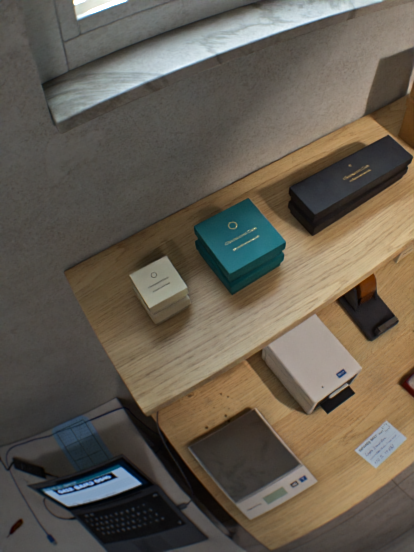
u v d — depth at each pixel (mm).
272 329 658
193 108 652
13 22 400
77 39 533
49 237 639
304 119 831
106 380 1053
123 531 850
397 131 915
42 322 754
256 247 665
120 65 564
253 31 616
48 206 601
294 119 813
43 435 1039
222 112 694
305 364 968
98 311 661
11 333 716
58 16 493
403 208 798
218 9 637
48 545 759
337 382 943
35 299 704
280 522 823
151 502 942
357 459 931
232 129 733
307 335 1011
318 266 724
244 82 678
